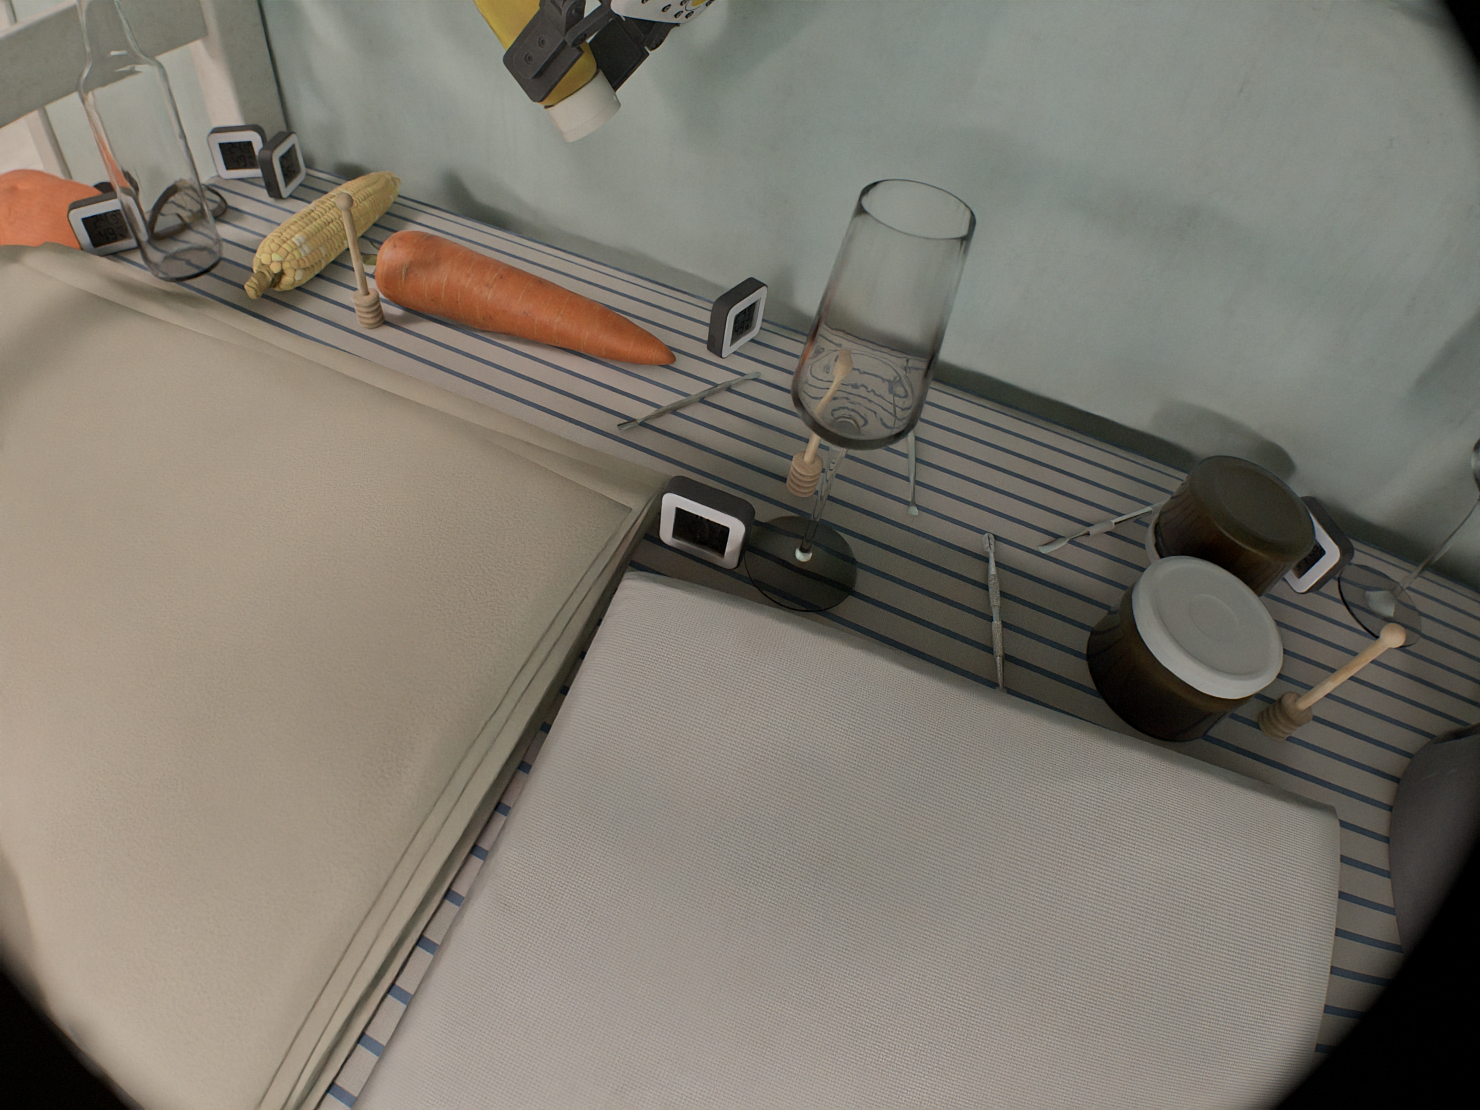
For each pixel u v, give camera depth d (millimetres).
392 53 711
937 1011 271
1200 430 617
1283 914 287
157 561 361
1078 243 565
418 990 273
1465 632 472
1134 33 459
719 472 511
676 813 313
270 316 578
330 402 453
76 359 458
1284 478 608
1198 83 460
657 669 351
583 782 323
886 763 325
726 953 281
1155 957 280
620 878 298
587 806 317
